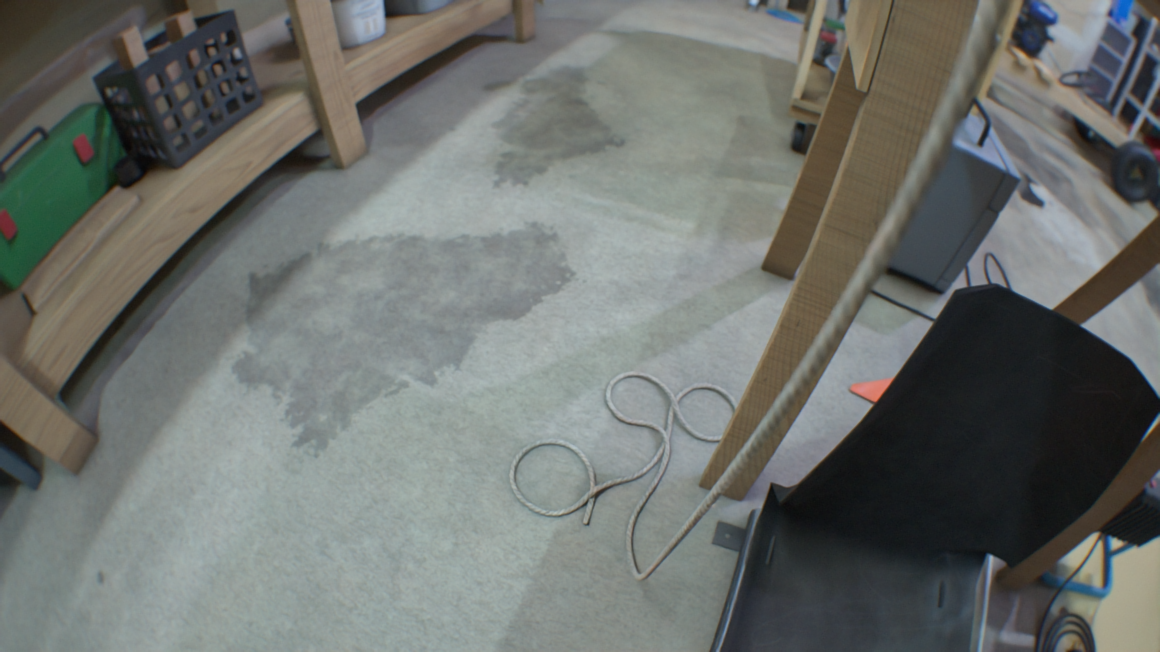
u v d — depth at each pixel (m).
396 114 1.226
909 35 0.246
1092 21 1.385
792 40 1.778
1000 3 0.059
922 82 0.261
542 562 0.559
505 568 0.553
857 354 0.752
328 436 0.650
